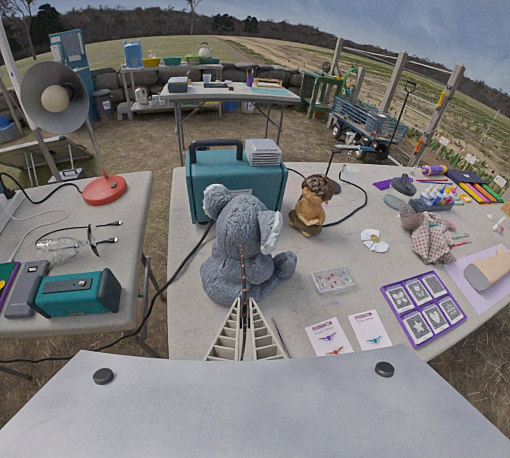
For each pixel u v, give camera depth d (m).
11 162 1.671
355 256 0.516
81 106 0.383
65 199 0.550
